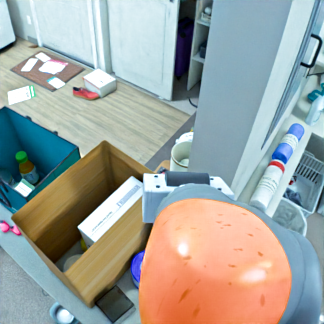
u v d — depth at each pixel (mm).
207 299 175
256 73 439
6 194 815
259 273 189
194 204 260
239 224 217
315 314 214
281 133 1200
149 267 217
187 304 177
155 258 214
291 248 226
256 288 183
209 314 173
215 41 446
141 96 2850
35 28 3266
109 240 655
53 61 3197
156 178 443
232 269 183
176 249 199
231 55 445
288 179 1050
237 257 190
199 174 424
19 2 3147
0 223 955
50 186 692
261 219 233
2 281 1688
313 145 2099
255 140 640
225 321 175
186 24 2685
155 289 197
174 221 234
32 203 666
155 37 2406
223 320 174
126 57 2766
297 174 2239
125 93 2874
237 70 456
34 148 986
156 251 218
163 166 1269
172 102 2806
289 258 216
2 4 2954
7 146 984
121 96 2843
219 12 409
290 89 732
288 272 207
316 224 2017
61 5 2770
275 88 540
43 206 706
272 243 213
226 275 180
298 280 218
